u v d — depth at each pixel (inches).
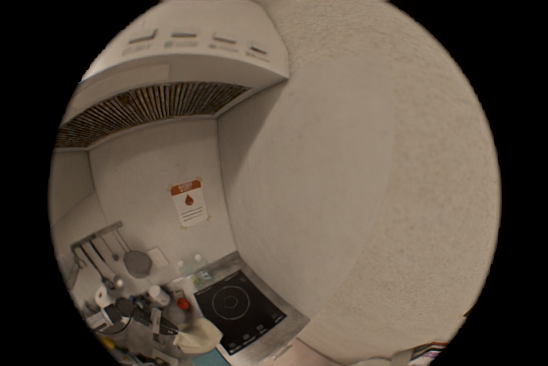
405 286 4.61
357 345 8.42
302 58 5.64
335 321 11.26
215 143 19.41
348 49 3.28
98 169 5.63
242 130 13.43
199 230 21.73
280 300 19.70
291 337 12.59
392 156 4.55
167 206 16.36
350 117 5.51
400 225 5.07
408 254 4.67
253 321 15.47
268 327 14.49
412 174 4.02
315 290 12.25
